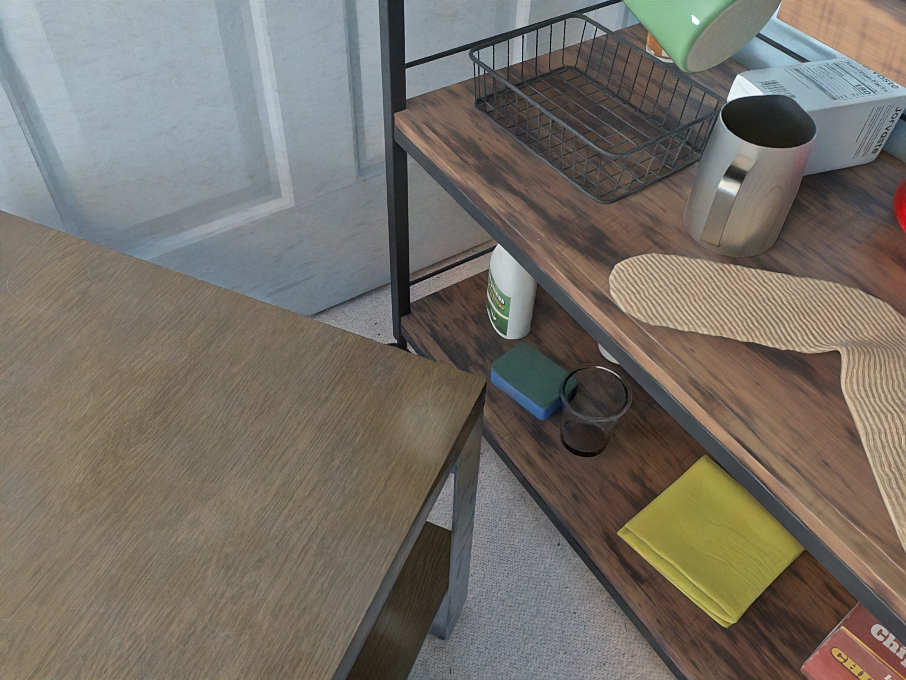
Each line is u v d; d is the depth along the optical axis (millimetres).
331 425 646
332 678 516
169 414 650
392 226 1024
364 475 615
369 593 553
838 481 589
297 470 617
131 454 624
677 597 874
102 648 525
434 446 634
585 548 918
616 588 890
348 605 547
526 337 1121
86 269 759
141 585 554
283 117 1039
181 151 994
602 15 1186
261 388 669
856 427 622
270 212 1130
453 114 897
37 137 895
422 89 1139
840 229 778
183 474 613
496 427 1018
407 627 823
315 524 587
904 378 649
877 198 811
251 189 1092
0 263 762
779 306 701
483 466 1143
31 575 557
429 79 1134
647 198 804
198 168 1023
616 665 962
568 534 941
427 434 642
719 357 667
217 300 736
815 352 663
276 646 528
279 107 1027
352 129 1113
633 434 1015
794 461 600
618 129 883
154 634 532
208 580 557
